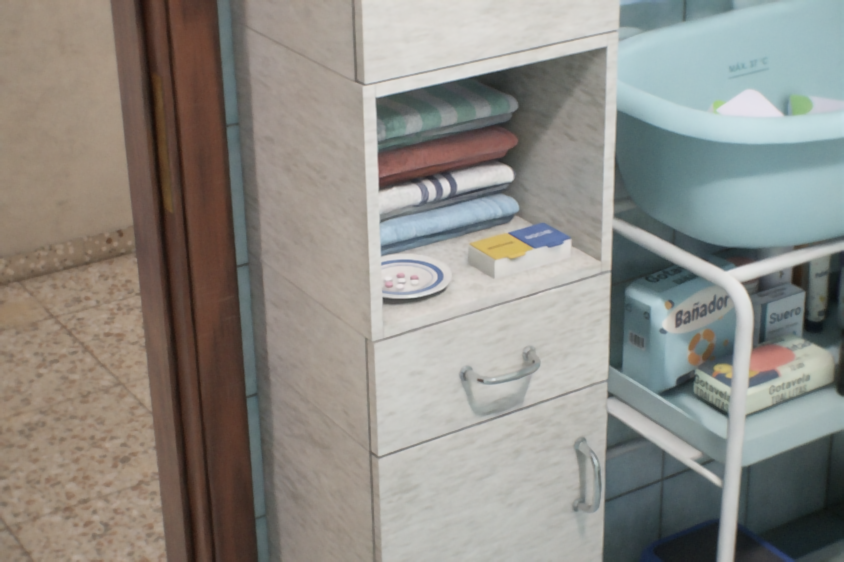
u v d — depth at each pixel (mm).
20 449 3423
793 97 2612
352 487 2168
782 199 2205
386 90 1901
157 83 2132
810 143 2167
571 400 2231
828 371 2524
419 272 2138
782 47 2606
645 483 2872
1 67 3952
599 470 2245
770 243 2256
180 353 2303
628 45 2425
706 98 2548
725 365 2499
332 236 2039
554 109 2181
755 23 2568
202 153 2169
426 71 1926
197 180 2179
